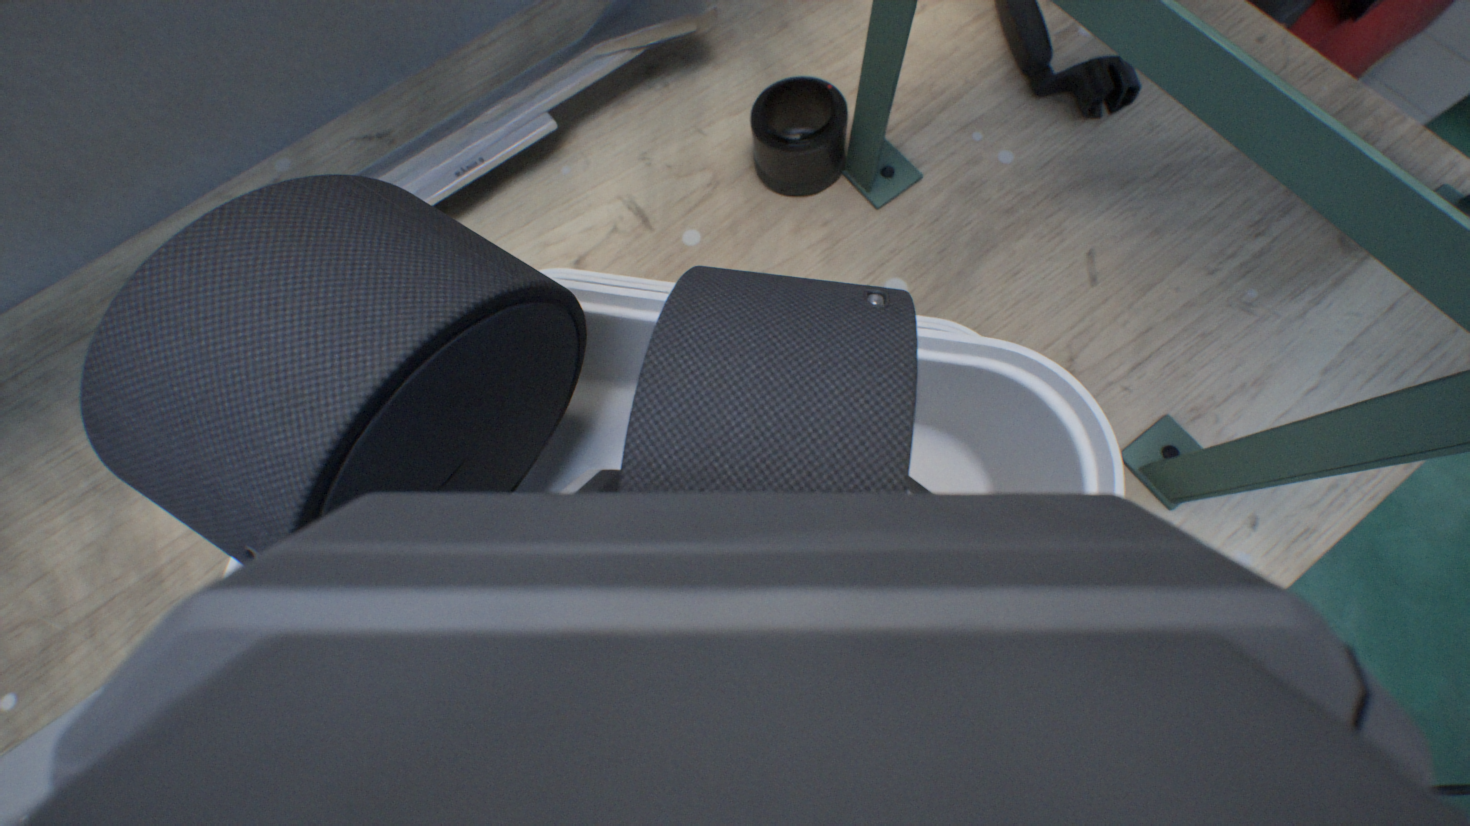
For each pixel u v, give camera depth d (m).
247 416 0.104
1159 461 0.297
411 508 0.063
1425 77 1.136
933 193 0.371
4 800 0.275
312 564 0.051
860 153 0.349
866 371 0.109
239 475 0.106
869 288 0.132
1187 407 0.324
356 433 0.108
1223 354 0.331
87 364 0.109
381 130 0.409
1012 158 0.375
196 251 0.110
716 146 0.390
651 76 0.410
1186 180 0.364
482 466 0.161
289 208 0.119
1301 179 0.166
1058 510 0.063
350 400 0.104
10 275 0.380
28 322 0.380
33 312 0.382
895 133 0.386
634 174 0.388
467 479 0.157
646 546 0.054
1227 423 0.320
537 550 0.053
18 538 0.339
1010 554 0.053
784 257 0.364
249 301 0.108
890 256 0.360
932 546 0.054
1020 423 0.193
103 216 0.386
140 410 0.108
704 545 0.055
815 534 0.057
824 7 0.420
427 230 0.131
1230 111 0.170
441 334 0.114
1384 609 1.007
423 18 0.411
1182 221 0.356
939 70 0.398
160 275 0.108
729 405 0.107
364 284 0.113
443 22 0.421
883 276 0.357
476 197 0.389
